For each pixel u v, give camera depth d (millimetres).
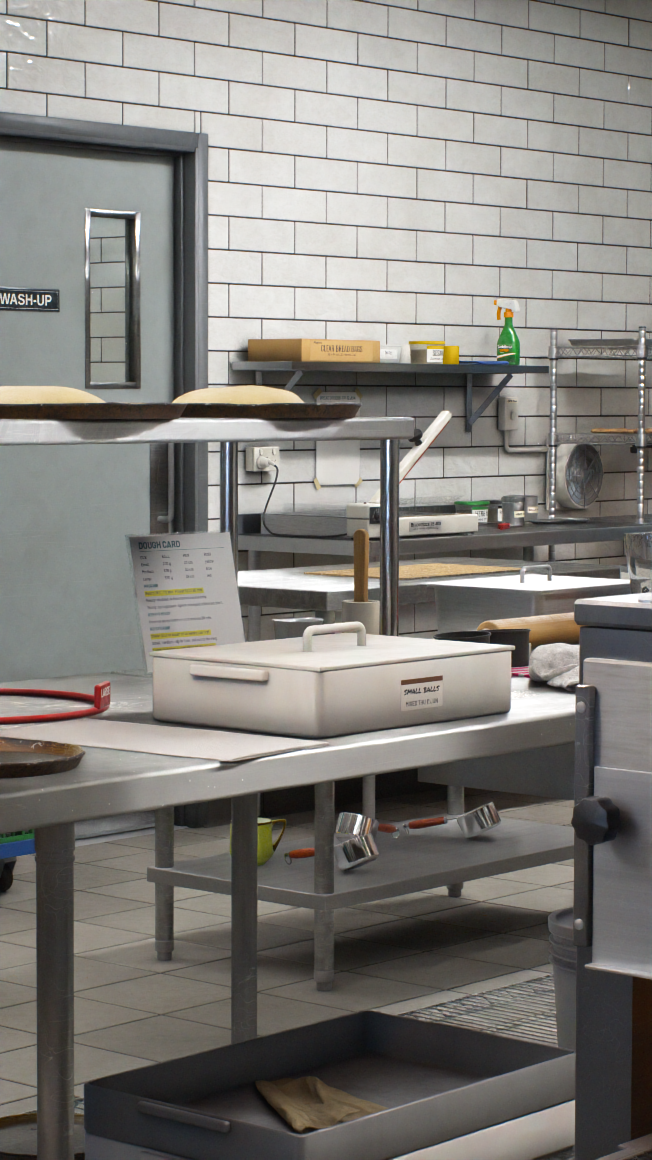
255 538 8328
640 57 9970
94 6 7904
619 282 9937
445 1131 3633
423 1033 4046
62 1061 3068
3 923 6864
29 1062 5436
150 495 8275
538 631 4436
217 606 4249
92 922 6881
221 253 8352
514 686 4022
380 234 8914
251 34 8407
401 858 6546
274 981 6196
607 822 1854
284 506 8623
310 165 8641
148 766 3142
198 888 6309
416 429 8289
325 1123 3700
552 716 3671
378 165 8890
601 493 9914
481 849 6680
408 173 9006
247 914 4377
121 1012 5879
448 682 3577
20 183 7821
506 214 9413
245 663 3465
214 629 4237
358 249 8834
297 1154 3420
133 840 8150
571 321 9727
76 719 3595
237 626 4272
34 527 7924
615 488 9979
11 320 7820
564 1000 4198
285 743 3326
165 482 8321
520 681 4093
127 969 6319
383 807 8821
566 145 9655
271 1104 3776
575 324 9746
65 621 8035
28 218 7851
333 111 8711
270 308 8531
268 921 6905
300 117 8595
